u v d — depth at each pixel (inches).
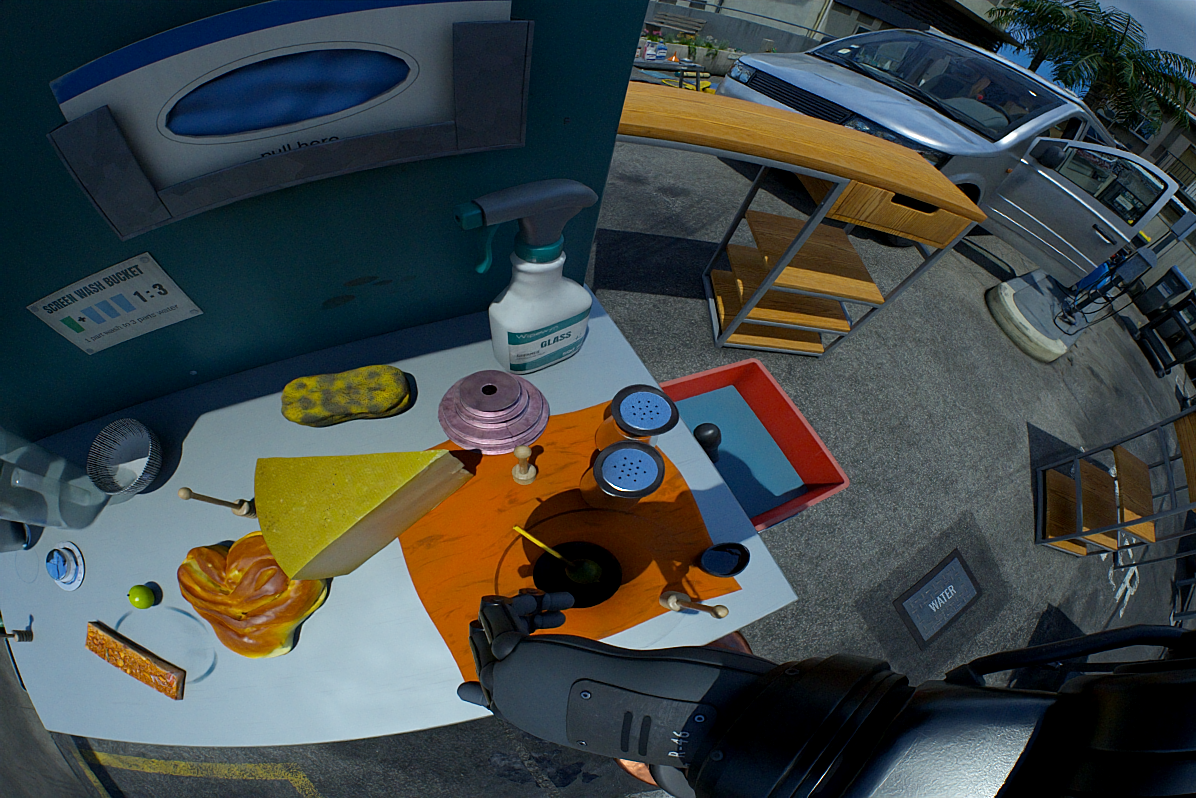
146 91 3.61
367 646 11.32
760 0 247.73
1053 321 81.98
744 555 14.27
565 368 18.44
